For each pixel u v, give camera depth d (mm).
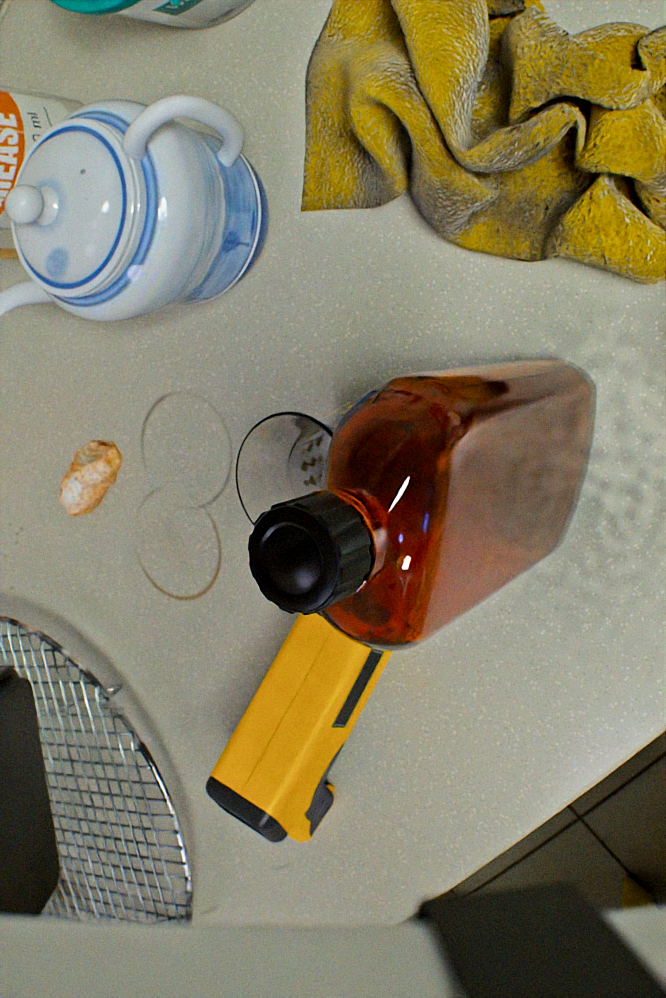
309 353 493
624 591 426
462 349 447
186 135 413
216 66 490
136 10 437
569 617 442
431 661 487
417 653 491
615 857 1394
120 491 583
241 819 473
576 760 453
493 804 482
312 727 450
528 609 453
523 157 371
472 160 373
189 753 594
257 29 473
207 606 562
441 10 369
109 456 573
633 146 350
